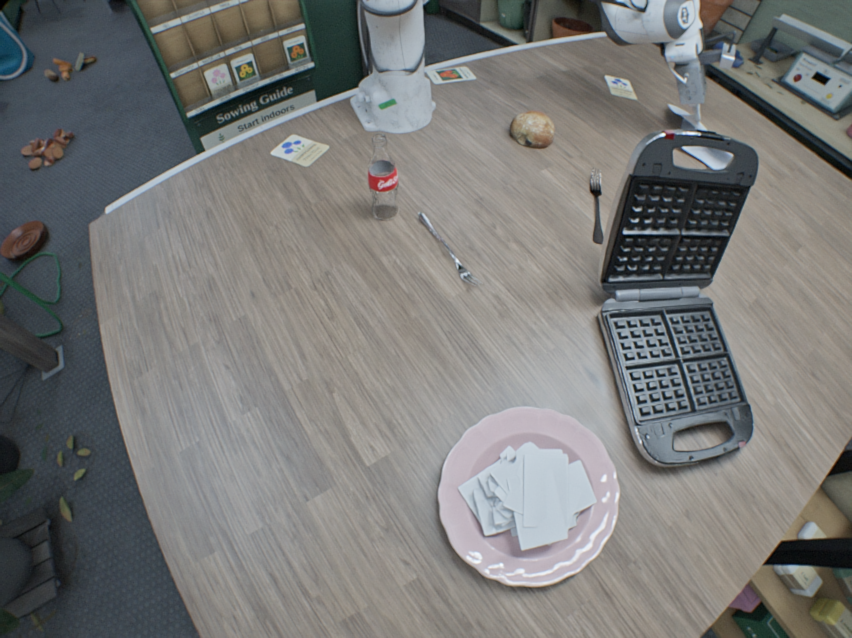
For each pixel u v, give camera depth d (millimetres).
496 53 1136
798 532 834
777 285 735
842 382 628
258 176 850
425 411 612
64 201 2154
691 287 668
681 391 593
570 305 699
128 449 567
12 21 3596
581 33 2364
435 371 642
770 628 898
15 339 1352
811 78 1326
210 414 602
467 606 485
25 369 1569
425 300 701
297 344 661
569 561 486
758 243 789
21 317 1727
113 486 1360
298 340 664
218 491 547
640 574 496
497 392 627
